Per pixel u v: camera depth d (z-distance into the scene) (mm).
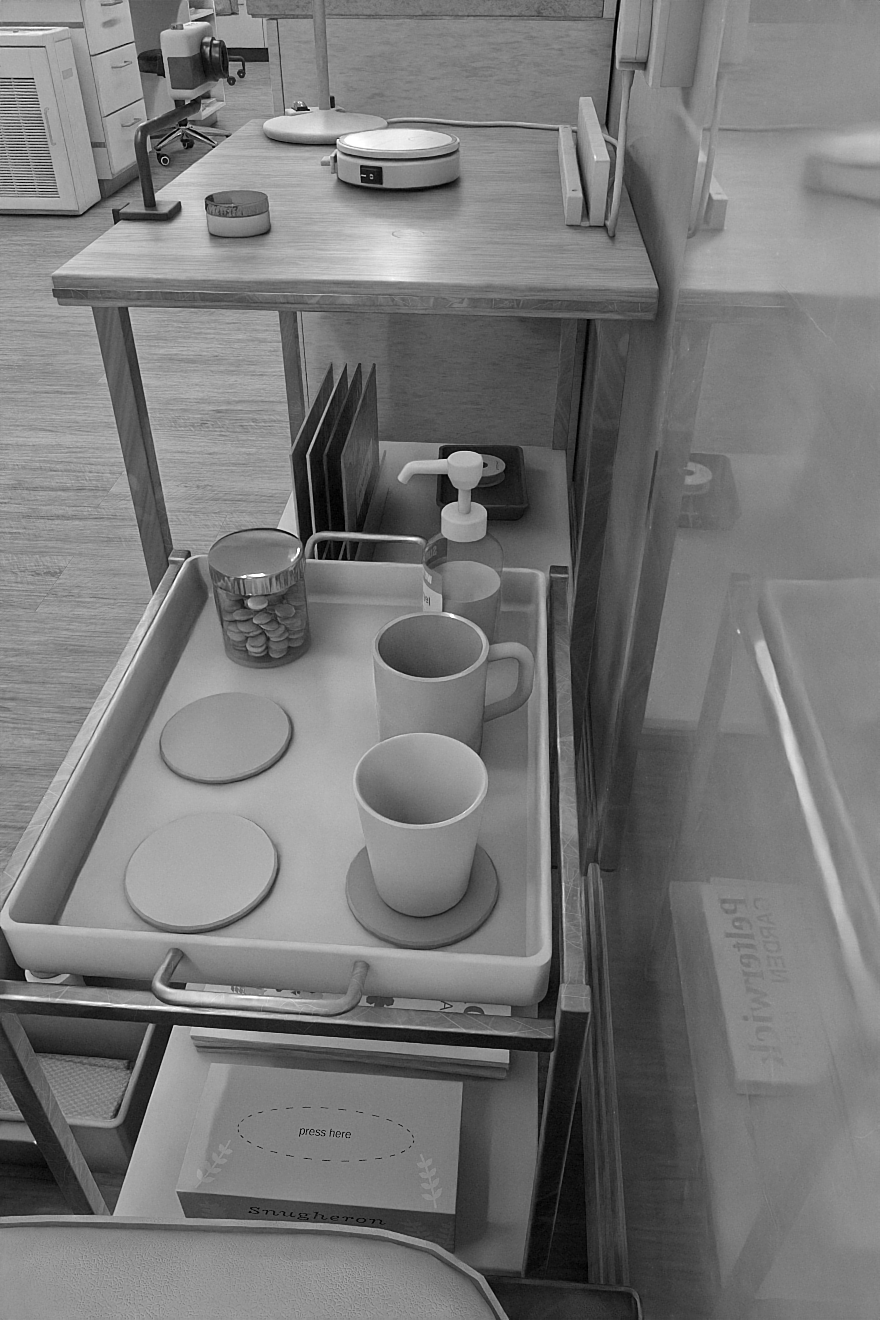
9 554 1897
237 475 2157
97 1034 1038
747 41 546
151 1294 425
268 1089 778
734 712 505
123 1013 533
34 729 1497
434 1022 522
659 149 933
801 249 424
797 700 401
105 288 843
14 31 3561
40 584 1814
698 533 621
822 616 375
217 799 649
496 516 1475
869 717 323
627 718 911
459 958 510
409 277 829
